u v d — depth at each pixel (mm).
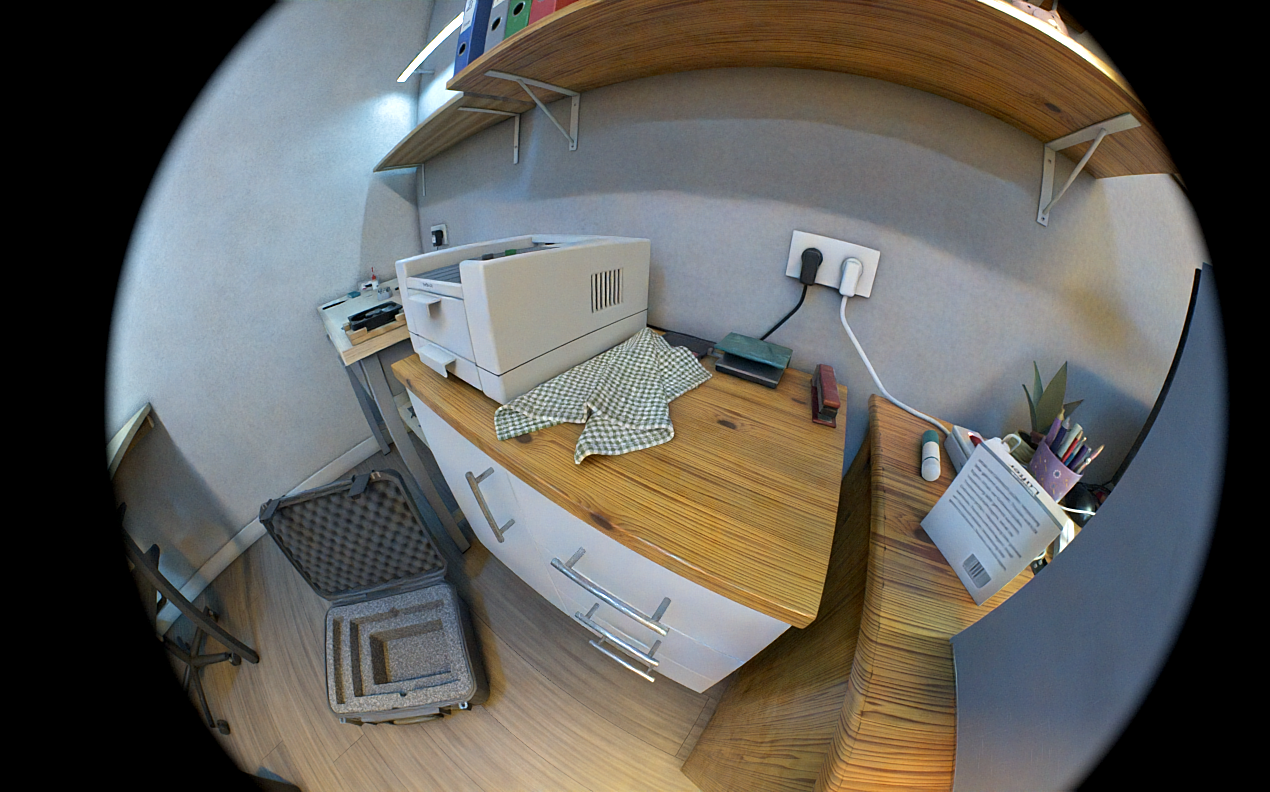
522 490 394
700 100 420
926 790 53
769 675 385
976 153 244
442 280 366
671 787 393
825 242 451
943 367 438
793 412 450
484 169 731
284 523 390
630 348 501
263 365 587
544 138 597
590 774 406
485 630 686
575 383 453
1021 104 115
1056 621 61
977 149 239
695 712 571
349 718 257
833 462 361
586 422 396
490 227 831
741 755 252
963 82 159
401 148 592
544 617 761
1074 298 230
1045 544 115
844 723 120
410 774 253
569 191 645
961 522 202
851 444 602
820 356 559
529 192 699
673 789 389
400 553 613
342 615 473
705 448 371
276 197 408
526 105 532
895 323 458
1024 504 141
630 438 368
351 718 261
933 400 471
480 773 338
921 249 378
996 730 52
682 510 292
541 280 376
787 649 384
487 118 568
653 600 358
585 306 470
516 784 342
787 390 505
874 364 509
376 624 527
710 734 451
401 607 570
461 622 596
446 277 384
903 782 66
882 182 361
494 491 472
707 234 556
